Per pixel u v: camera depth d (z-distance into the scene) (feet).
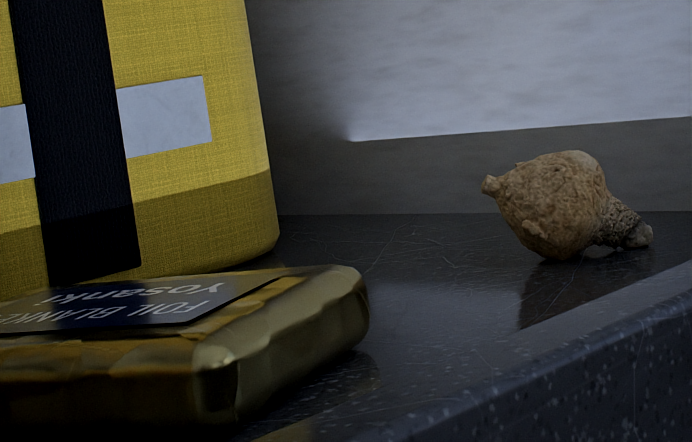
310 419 0.652
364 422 0.633
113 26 1.395
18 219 1.297
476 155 1.608
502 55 1.563
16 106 1.307
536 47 1.524
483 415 0.661
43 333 0.900
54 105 1.331
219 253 1.445
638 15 1.417
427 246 1.419
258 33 1.898
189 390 0.801
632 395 0.744
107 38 1.381
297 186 1.866
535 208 1.198
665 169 1.410
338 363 0.959
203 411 0.800
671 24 1.387
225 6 1.499
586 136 1.483
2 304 1.053
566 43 1.491
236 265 1.481
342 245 1.518
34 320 0.948
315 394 0.883
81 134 1.347
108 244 1.351
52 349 0.856
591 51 1.467
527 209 1.203
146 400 0.814
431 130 1.661
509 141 1.567
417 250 1.403
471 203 1.622
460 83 1.617
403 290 1.195
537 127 1.534
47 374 0.846
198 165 1.442
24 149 1.307
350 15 1.751
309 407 0.854
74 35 1.356
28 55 1.319
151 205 1.397
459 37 1.611
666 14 1.391
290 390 0.904
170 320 0.868
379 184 1.740
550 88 1.514
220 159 1.462
